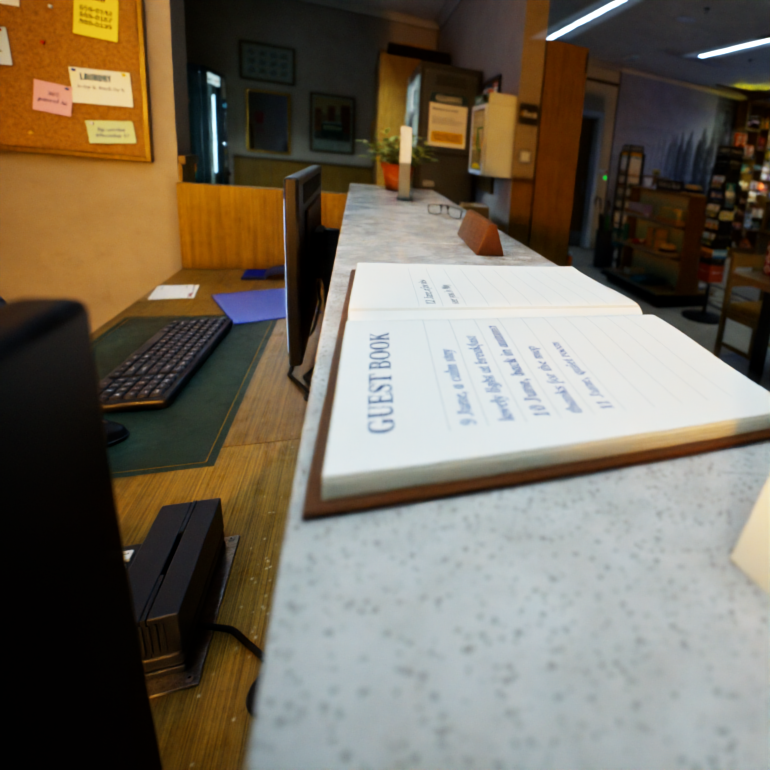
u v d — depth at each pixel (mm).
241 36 5186
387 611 150
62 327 144
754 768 118
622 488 227
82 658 150
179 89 1552
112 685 168
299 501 191
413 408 250
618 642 149
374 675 130
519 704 127
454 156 3913
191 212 1573
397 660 135
